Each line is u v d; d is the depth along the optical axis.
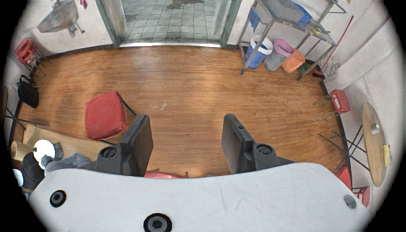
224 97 1.466
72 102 1.147
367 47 0.893
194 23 1.992
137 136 0.069
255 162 0.055
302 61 1.611
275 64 1.616
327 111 1.655
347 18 1.038
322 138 1.429
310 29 0.993
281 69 1.829
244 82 1.598
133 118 1.218
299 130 1.429
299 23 0.982
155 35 1.754
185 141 1.207
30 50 0.771
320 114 1.600
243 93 1.526
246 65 1.470
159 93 1.374
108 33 1.316
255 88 1.586
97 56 1.470
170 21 1.947
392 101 0.634
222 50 1.786
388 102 0.700
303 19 0.993
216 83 1.529
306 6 1.089
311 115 1.560
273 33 1.547
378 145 0.628
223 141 0.105
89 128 0.681
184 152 1.163
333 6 0.965
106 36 1.361
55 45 1.161
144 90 1.363
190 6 2.257
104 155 0.051
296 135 1.393
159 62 1.548
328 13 1.084
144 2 2.202
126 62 1.486
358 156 1.106
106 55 1.495
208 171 1.118
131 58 1.522
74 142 0.402
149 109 1.284
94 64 1.409
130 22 1.849
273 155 0.059
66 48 1.299
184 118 1.301
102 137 0.747
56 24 0.672
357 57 1.097
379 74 0.824
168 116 1.285
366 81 1.060
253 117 1.413
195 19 2.052
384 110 0.763
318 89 1.822
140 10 2.042
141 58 1.541
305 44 1.670
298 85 1.755
